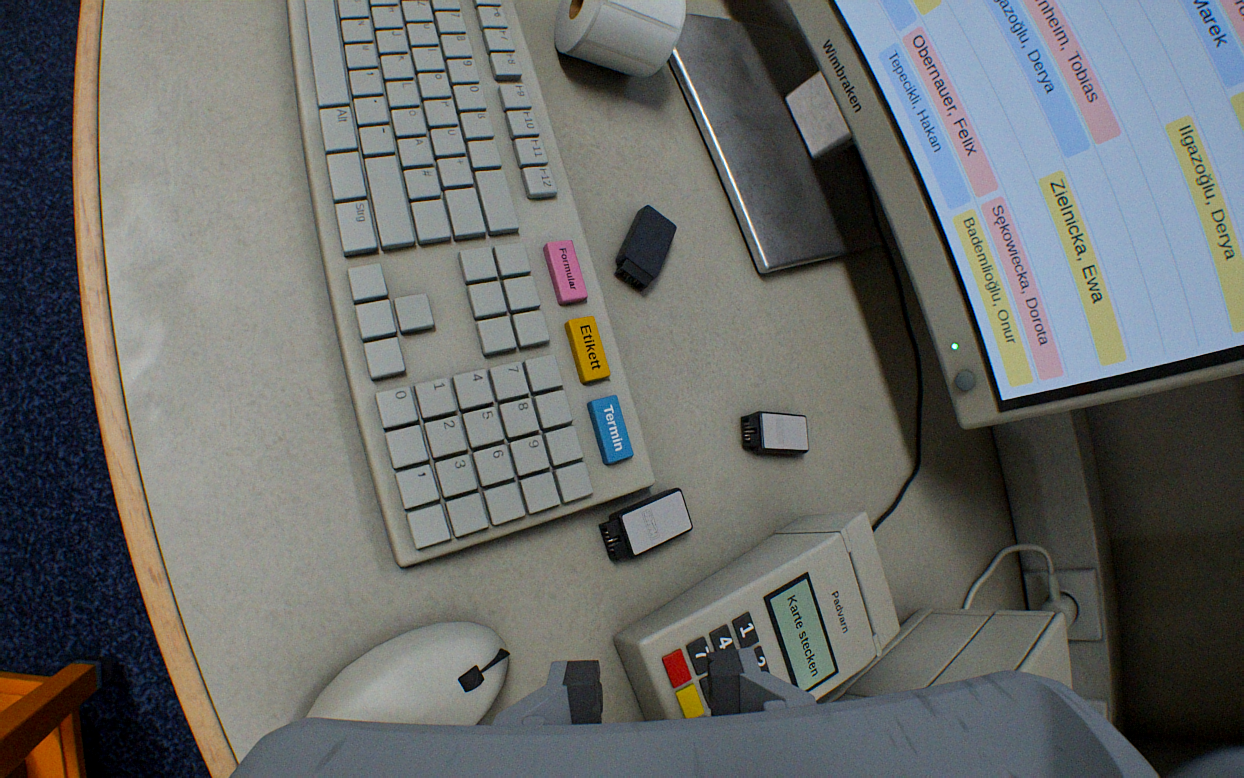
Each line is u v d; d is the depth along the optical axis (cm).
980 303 35.8
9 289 71.6
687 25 43.6
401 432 27.1
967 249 35.4
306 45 28.5
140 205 24.2
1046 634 33.0
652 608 33.8
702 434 37.8
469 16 33.0
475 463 28.5
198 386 24.6
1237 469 38.7
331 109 28.0
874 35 35.4
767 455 40.2
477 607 29.1
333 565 26.2
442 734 13.1
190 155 25.7
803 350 44.0
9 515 67.4
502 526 29.0
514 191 32.3
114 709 70.0
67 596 70.1
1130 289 27.2
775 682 15.3
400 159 29.3
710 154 43.3
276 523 25.3
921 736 10.9
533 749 12.4
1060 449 50.7
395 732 13.2
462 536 28.1
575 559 32.1
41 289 74.6
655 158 40.5
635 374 36.2
